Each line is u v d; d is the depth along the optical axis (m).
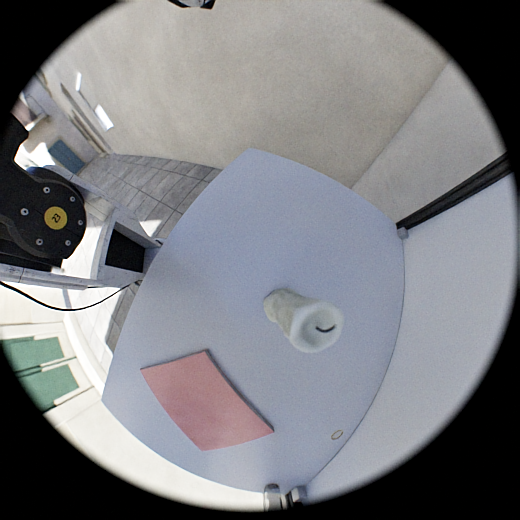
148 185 1.390
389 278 0.173
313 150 0.731
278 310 0.112
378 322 0.139
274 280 0.183
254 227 0.217
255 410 0.088
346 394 0.085
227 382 0.108
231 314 0.162
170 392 0.087
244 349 0.140
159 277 0.179
